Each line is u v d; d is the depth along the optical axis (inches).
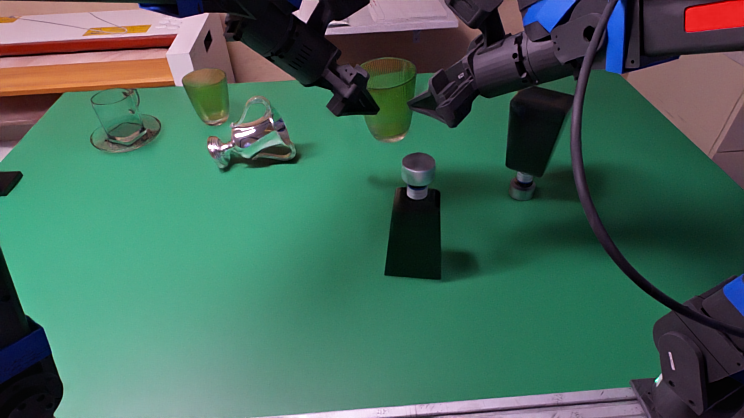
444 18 52.91
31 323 14.72
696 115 57.17
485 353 21.72
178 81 45.08
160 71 45.94
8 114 48.01
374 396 20.27
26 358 14.10
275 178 32.29
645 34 13.63
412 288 24.71
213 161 34.01
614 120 37.03
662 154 33.39
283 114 38.95
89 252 27.28
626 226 27.90
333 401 20.14
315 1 57.44
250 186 31.67
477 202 29.87
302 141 35.76
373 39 63.28
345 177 32.19
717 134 54.21
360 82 20.30
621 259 10.37
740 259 25.72
